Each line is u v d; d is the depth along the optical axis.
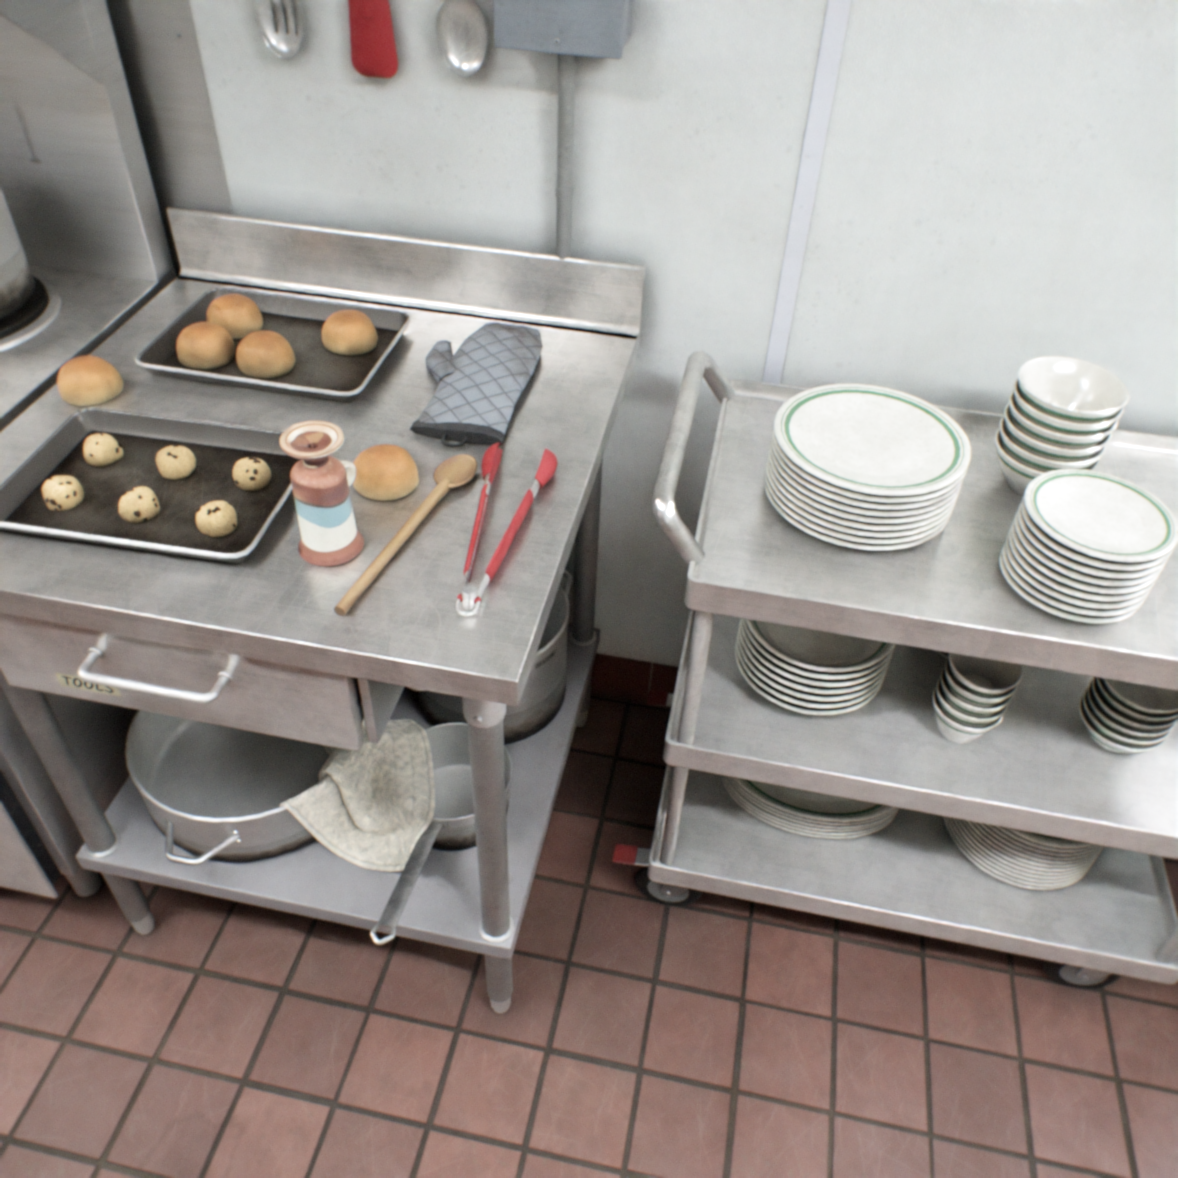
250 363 1.415
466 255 1.544
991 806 1.401
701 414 1.695
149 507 1.185
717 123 1.385
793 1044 1.665
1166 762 1.486
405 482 1.233
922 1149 1.554
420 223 1.570
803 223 1.448
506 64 1.389
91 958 1.733
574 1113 1.575
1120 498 1.246
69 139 1.503
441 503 1.239
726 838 1.735
